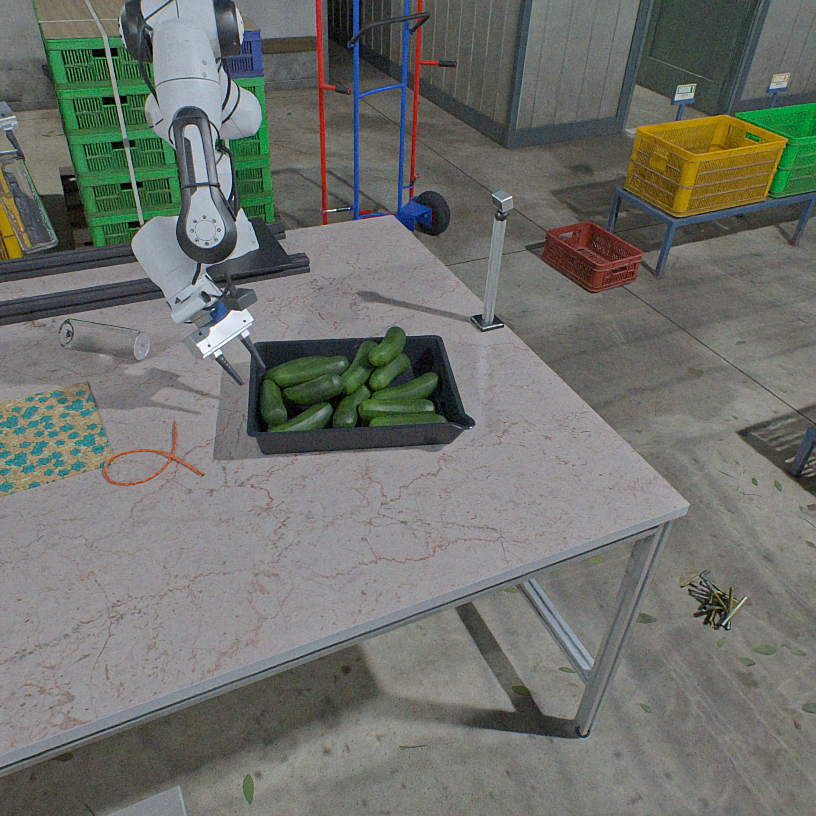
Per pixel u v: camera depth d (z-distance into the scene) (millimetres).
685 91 3659
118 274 1858
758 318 3419
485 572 1165
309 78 5997
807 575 2229
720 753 1783
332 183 4467
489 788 1694
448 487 1311
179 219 1232
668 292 3578
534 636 2017
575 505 1290
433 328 1724
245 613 1086
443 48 5500
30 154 4613
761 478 2559
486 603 2096
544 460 1379
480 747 1768
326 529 1221
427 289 1868
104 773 1684
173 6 1316
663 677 1937
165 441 1374
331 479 1314
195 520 1224
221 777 1687
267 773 1698
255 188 3461
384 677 1901
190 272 1319
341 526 1228
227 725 1783
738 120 3770
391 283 1884
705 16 5731
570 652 1735
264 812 1632
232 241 1253
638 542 1390
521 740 1786
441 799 1670
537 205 4340
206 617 1078
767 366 3108
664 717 1849
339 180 4509
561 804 1673
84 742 984
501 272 3666
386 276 1912
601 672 1626
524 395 1535
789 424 2804
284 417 1352
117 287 1738
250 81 3175
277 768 1708
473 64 5206
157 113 1633
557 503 1292
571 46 4845
